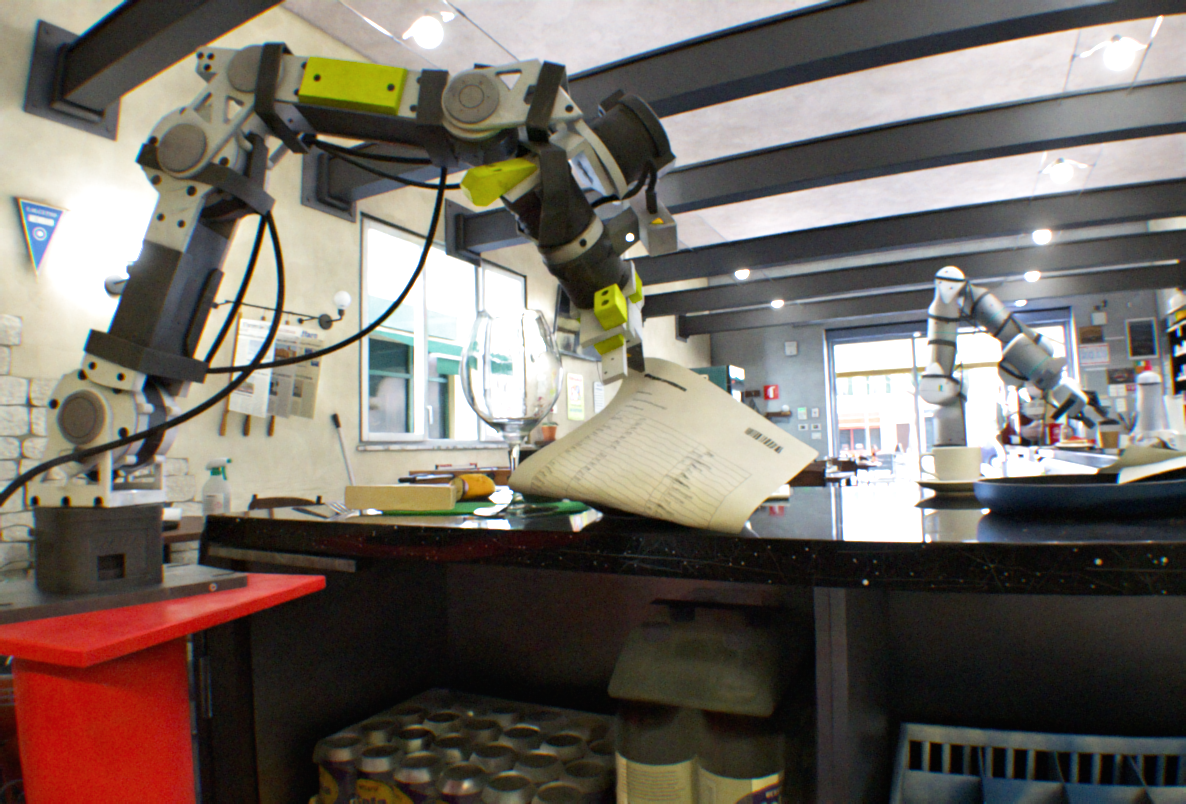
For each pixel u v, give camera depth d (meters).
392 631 1.065
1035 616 0.776
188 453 2.993
